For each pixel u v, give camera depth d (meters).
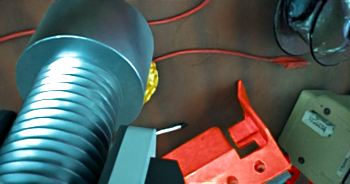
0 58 0.336
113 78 0.092
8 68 0.344
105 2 0.099
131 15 0.101
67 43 0.089
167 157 0.489
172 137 0.488
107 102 0.087
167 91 0.447
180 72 0.443
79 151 0.074
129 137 0.076
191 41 0.429
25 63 0.093
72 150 0.074
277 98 0.555
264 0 0.452
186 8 0.405
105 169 0.070
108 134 0.086
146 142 0.075
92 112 0.082
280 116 0.580
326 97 0.540
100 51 0.089
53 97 0.082
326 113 0.535
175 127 0.473
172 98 0.456
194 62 0.446
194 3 0.406
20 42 0.338
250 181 0.433
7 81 0.349
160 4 0.387
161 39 0.408
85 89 0.084
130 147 0.074
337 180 0.524
